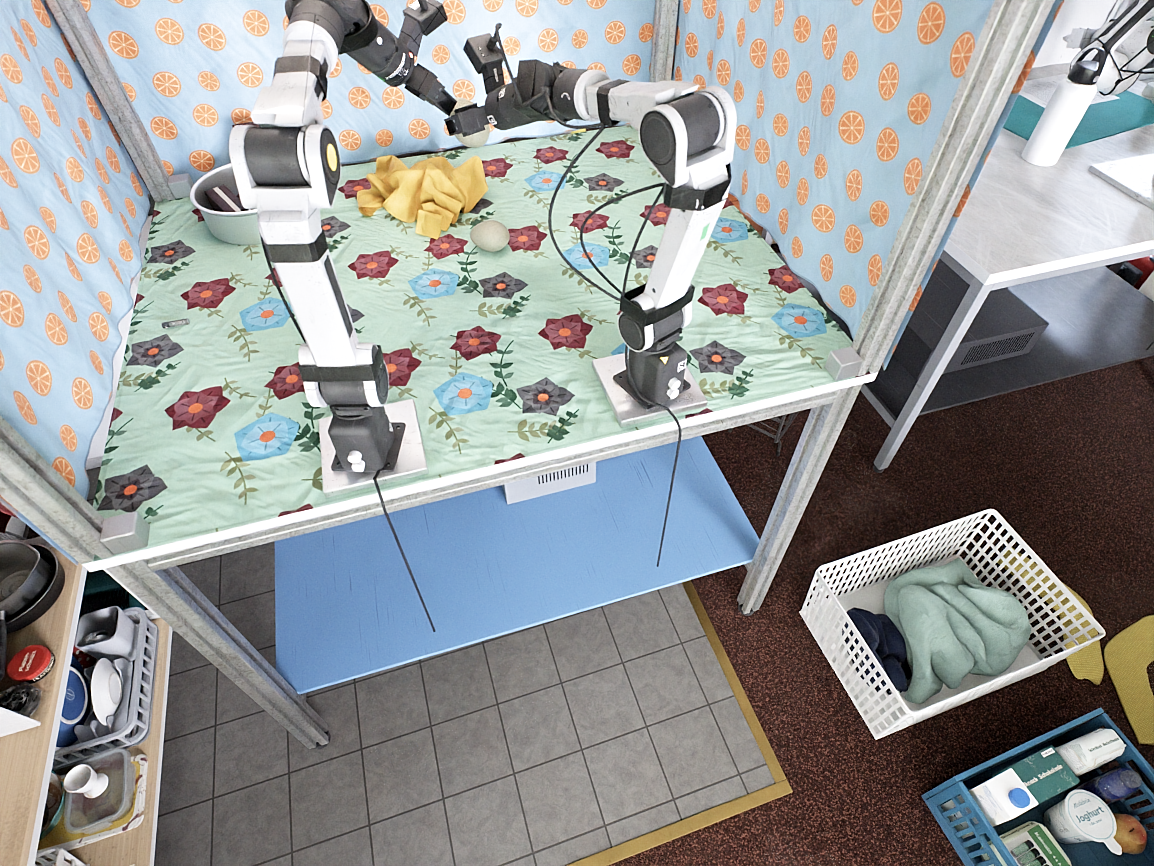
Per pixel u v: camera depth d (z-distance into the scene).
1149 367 2.397
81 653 1.484
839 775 1.516
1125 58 1.812
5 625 1.160
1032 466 2.101
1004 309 2.061
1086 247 1.556
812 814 1.464
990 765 1.367
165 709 1.506
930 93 0.869
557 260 1.279
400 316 1.168
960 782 1.345
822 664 1.684
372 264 1.270
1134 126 1.956
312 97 0.688
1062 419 2.232
